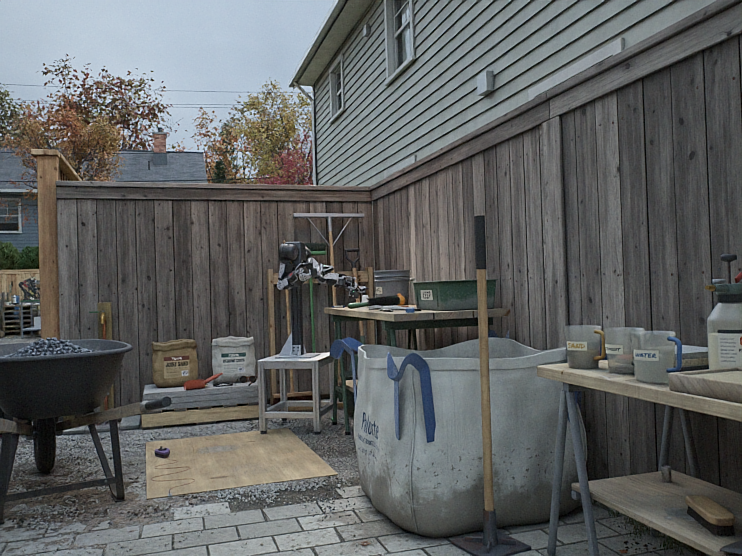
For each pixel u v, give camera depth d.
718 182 2.092
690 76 2.191
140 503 2.892
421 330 4.587
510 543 2.278
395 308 3.457
